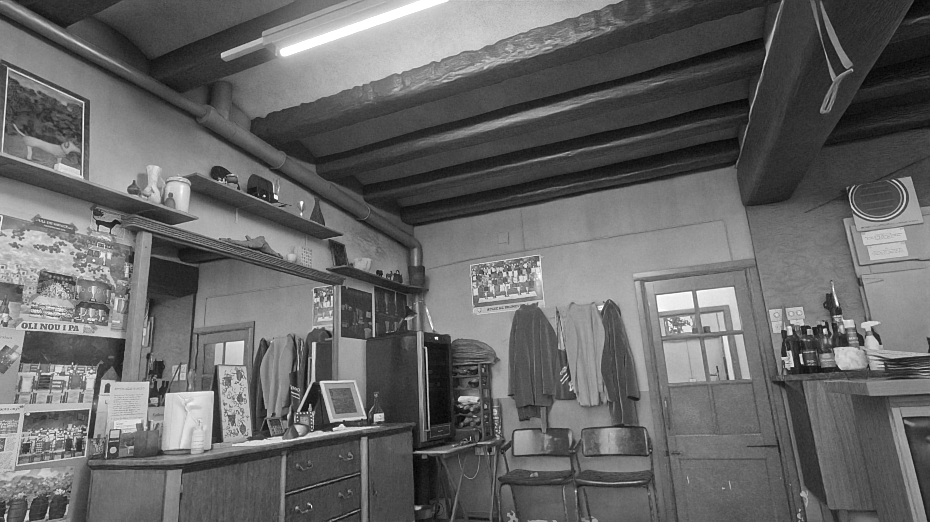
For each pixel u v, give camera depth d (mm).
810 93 2509
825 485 3077
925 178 3720
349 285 4166
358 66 2982
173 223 2708
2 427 1956
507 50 2736
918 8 2610
